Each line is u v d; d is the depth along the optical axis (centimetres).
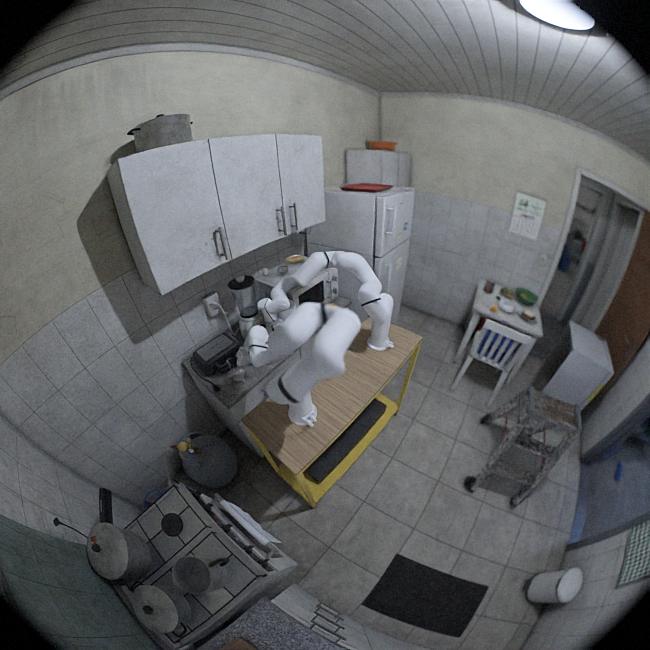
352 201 136.7
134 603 27.9
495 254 205.7
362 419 166.0
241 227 100.2
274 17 42.4
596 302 204.1
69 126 36.5
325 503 141.4
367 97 162.0
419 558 104.5
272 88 98.5
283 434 95.4
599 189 140.4
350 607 83.5
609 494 83.1
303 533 125.1
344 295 186.7
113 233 77.1
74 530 45.8
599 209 155.6
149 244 70.4
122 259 85.4
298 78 105.5
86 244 68.5
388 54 81.3
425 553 106.4
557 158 111.7
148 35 28.2
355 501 141.2
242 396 114.8
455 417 184.6
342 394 110.1
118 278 87.0
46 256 54.3
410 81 124.1
